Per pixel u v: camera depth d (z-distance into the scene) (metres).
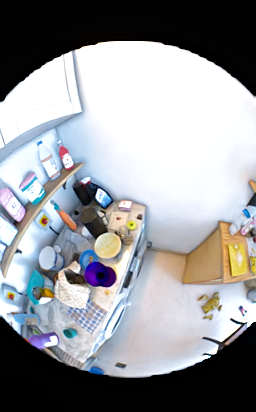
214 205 0.521
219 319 0.421
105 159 0.561
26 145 0.298
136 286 1.081
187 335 0.443
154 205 0.725
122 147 0.473
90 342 0.181
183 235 0.892
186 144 0.354
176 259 1.237
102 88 0.232
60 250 0.570
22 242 0.375
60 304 0.330
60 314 0.282
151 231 1.022
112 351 0.383
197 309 0.692
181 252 1.217
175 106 0.243
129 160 0.522
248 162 0.231
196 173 0.436
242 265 0.315
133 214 0.710
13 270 0.262
